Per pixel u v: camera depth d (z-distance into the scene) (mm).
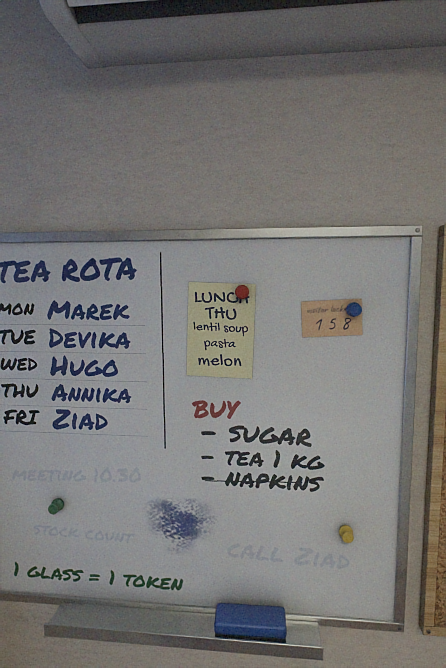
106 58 620
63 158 665
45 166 670
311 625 675
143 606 713
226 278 644
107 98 648
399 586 662
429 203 615
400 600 664
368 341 632
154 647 740
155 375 673
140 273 658
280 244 630
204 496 686
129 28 549
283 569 685
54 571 730
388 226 607
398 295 620
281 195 636
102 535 713
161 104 641
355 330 631
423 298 630
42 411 700
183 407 673
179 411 675
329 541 671
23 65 657
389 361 632
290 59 614
